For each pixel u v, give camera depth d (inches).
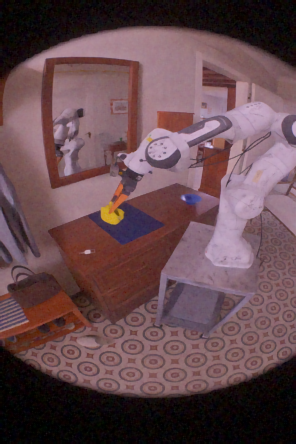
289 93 85.21
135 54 28.47
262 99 69.54
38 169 31.36
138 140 44.05
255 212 21.48
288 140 17.50
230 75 55.12
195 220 46.96
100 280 33.28
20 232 29.79
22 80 18.70
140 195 53.18
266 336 40.04
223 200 27.52
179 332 45.72
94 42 20.89
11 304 32.12
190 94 46.26
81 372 29.76
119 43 24.07
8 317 28.40
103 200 46.11
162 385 27.94
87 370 30.90
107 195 46.22
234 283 26.44
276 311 48.45
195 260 31.20
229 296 57.26
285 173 20.95
